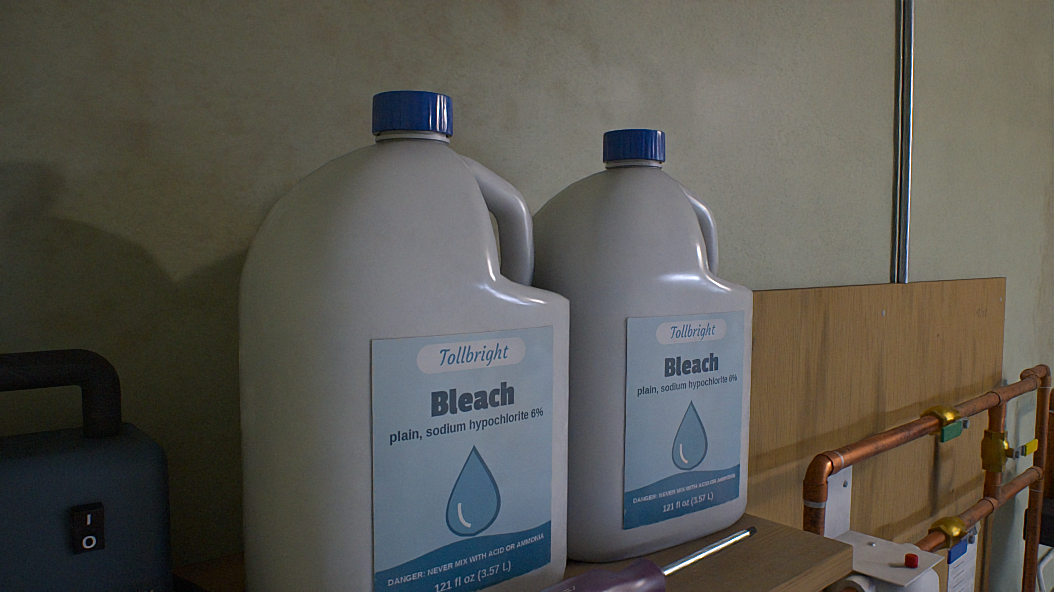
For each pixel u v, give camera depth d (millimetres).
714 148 781
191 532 453
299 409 331
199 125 445
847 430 972
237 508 472
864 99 999
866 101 1003
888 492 1069
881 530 1061
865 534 971
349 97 509
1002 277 1371
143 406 432
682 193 498
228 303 462
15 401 390
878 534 1055
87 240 409
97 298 414
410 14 537
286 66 479
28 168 388
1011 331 1465
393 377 340
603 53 667
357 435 334
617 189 473
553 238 469
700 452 490
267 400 345
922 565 871
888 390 1050
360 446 334
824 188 937
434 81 553
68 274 404
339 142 506
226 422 465
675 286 470
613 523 457
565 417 420
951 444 1226
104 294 416
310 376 329
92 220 410
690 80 750
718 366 496
